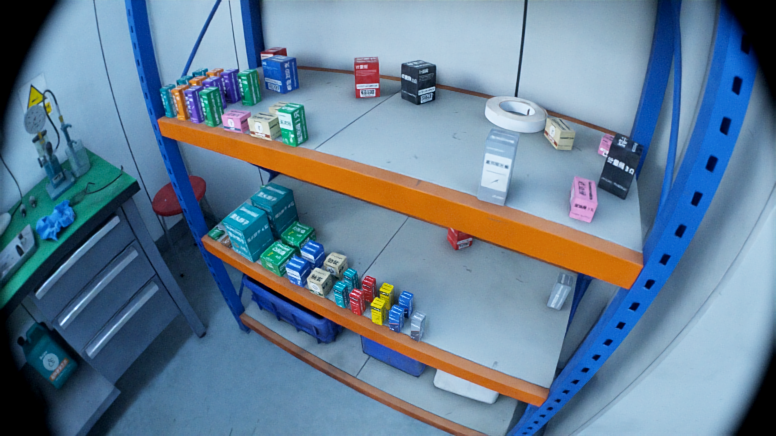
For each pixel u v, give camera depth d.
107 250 0.895
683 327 0.427
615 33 0.579
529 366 0.758
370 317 0.880
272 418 1.169
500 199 0.493
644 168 0.718
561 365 1.286
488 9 0.697
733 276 0.317
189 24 1.156
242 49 1.115
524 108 0.736
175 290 1.219
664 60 0.515
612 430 0.646
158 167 1.640
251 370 1.321
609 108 0.690
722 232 0.375
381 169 0.569
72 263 0.746
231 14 1.035
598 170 0.576
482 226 0.507
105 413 1.043
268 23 0.997
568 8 0.603
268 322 1.367
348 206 1.208
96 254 0.856
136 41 0.652
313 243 0.984
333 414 1.197
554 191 0.526
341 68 0.988
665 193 0.426
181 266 1.745
